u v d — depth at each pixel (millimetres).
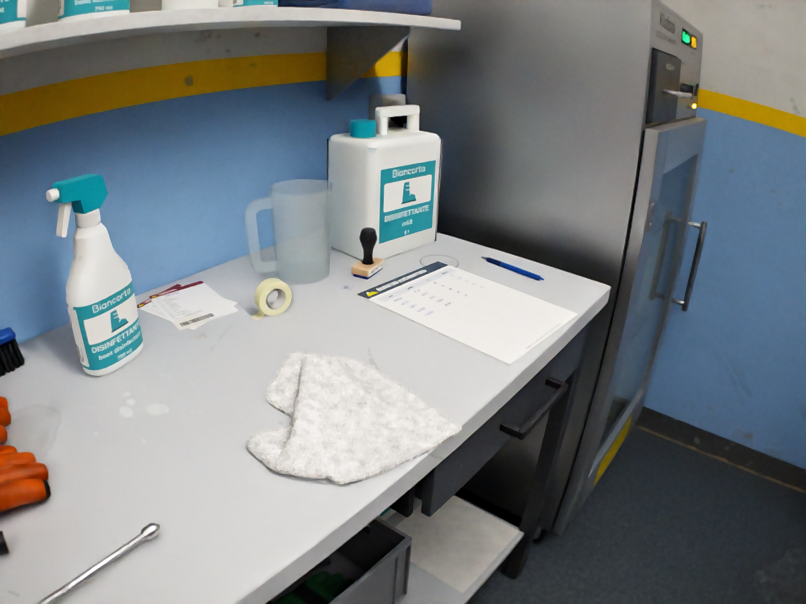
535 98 1066
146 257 905
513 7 1016
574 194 1087
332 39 1045
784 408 1563
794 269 1427
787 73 1238
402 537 1027
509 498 1479
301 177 1137
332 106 1136
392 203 1036
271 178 1075
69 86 687
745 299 1574
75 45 668
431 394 692
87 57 692
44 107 667
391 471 566
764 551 1356
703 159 1529
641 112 935
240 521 490
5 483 435
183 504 501
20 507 456
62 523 450
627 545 1468
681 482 1698
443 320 857
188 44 825
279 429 607
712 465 1762
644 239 1034
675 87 1068
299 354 756
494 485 1499
